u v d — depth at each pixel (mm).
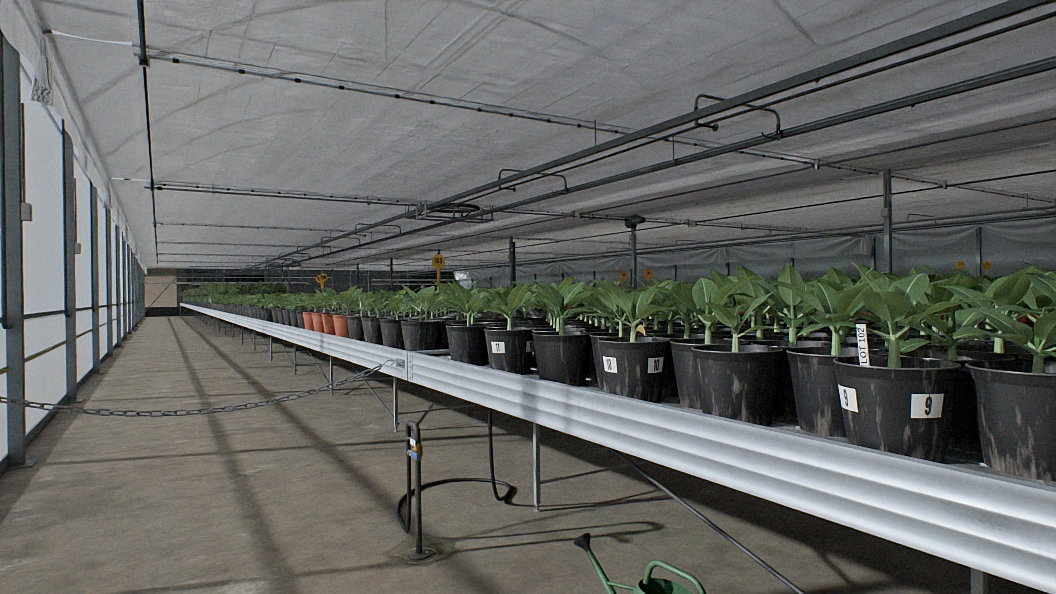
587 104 5702
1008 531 822
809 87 5284
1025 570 807
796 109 5909
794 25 4047
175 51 4372
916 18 3958
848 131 6749
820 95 5515
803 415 1239
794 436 1096
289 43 4237
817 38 4263
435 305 3517
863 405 1018
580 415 1659
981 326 2039
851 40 4290
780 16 3915
